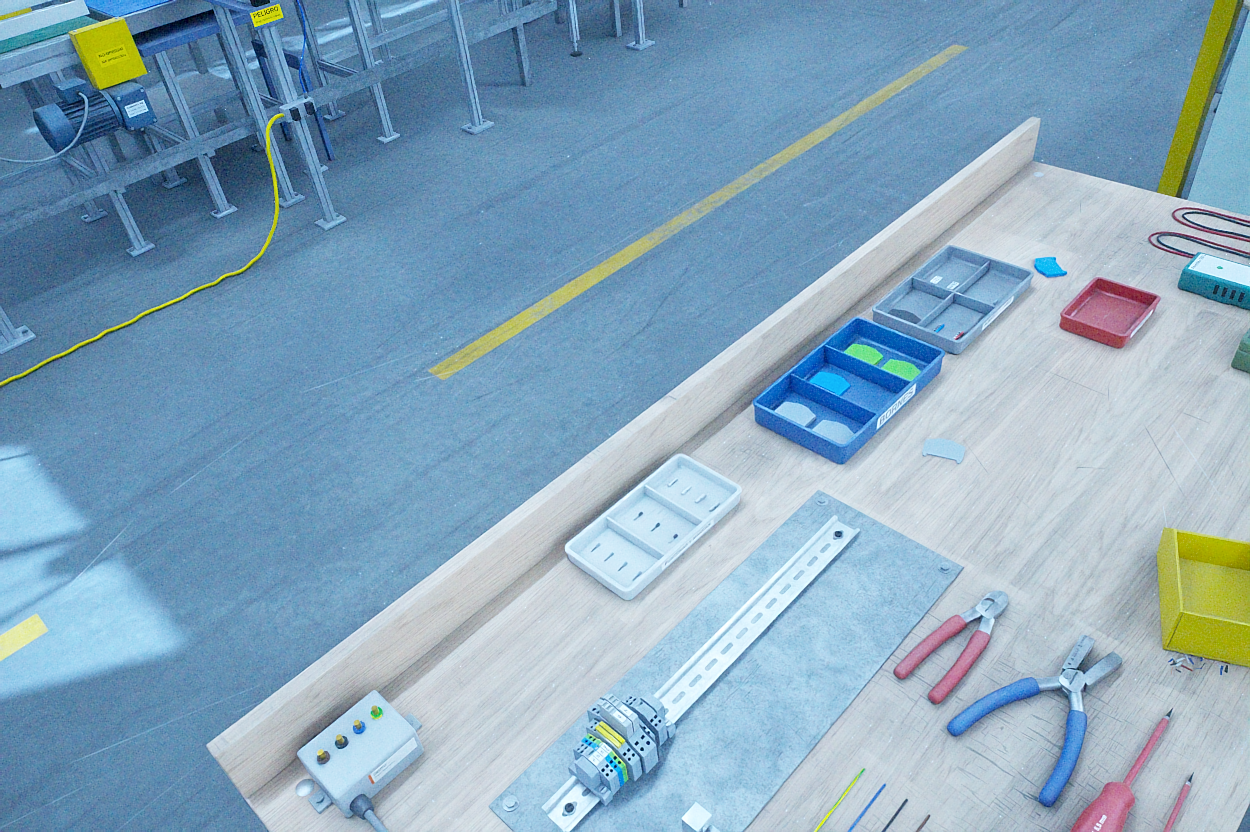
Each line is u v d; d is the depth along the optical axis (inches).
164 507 99.57
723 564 41.35
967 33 181.77
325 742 34.62
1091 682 34.82
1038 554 40.21
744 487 44.83
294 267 136.04
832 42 184.59
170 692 81.50
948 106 157.49
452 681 38.00
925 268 56.35
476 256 133.74
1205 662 35.61
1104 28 177.43
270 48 127.19
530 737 35.77
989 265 56.40
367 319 123.79
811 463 45.66
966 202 61.30
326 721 36.32
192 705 80.28
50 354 124.27
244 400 112.69
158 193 159.48
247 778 34.43
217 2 127.15
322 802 34.34
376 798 34.44
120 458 106.46
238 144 172.52
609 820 32.90
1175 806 31.38
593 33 201.21
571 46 196.29
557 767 34.60
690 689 36.55
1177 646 35.80
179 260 140.78
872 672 36.44
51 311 132.75
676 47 190.27
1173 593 35.94
